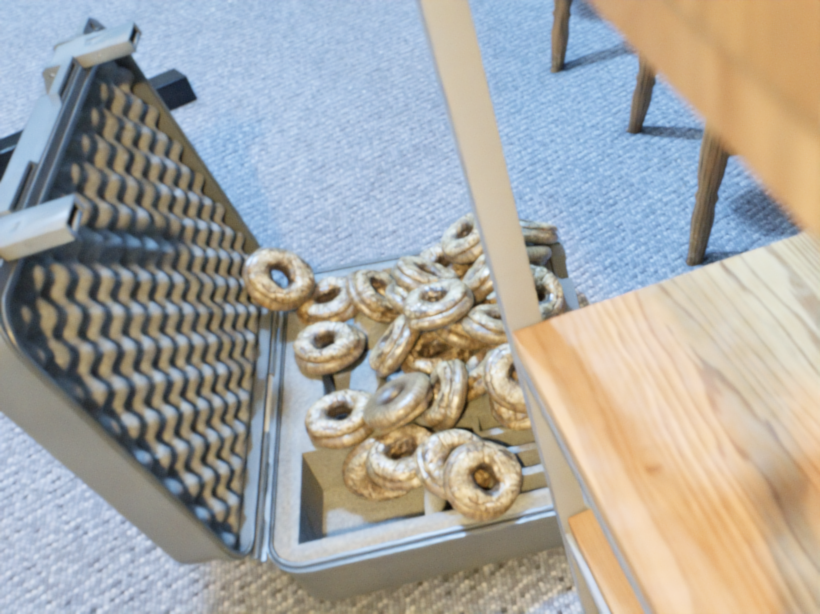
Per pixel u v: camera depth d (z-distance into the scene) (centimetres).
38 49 191.2
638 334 60.7
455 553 100.4
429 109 171.9
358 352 113.8
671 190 152.9
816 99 13.4
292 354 115.6
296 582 103.4
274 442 105.6
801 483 52.2
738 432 54.8
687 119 167.8
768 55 14.2
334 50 188.4
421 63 183.9
